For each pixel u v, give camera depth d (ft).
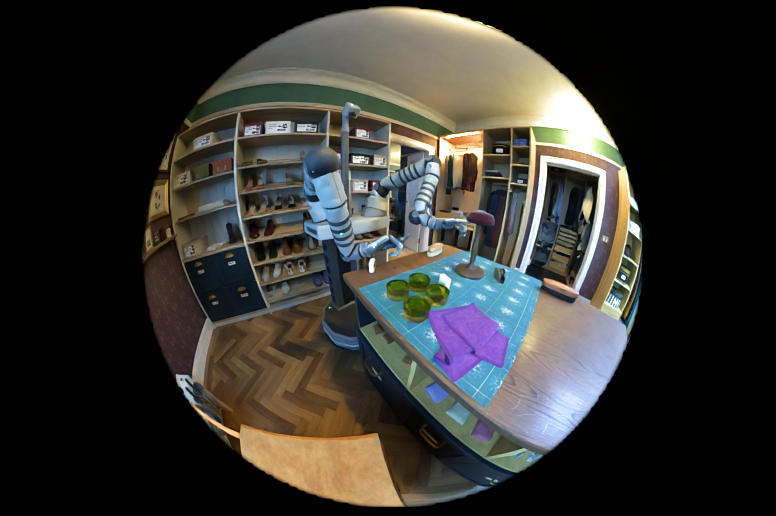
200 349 2.047
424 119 6.998
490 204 7.039
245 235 3.591
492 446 0.664
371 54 2.585
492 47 1.272
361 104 4.951
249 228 4.085
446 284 1.636
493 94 3.914
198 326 2.414
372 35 1.630
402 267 2.219
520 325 1.110
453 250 2.939
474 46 1.553
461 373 0.793
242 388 2.006
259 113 2.529
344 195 1.432
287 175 4.358
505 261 8.298
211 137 1.750
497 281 1.834
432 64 3.001
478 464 0.552
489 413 0.520
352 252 2.030
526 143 4.457
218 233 3.535
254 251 4.364
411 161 9.495
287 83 2.897
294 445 0.535
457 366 0.845
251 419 1.411
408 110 6.256
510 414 0.471
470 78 3.348
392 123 6.127
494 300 1.488
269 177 4.159
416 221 2.422
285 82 2.807
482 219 1.638
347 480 0.348
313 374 3.008
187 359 1.244
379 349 2.020
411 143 7.088
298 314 4.917
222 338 3.068
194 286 2.596
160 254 1.117
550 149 4.454
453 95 4.869
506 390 0.623
